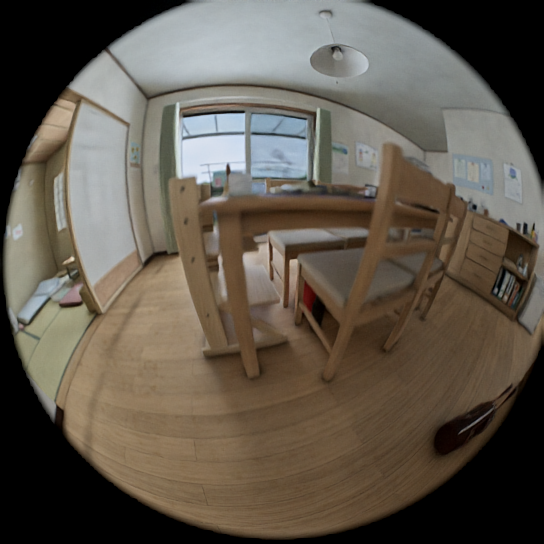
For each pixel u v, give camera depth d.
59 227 1.104
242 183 0.512
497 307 0.644
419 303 0.972
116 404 0.320
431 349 0.637
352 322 0.455
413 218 0.594
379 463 0.202
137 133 1.191
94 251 0.827
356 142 2.283
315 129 2.039
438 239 0.429
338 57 0.427
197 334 0.877
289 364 0.722
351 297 0.434
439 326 0.778
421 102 1.001
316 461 0.282
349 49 0.343
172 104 1.237
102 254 0.942
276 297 0.759
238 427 0.421
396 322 0.673
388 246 0.357
